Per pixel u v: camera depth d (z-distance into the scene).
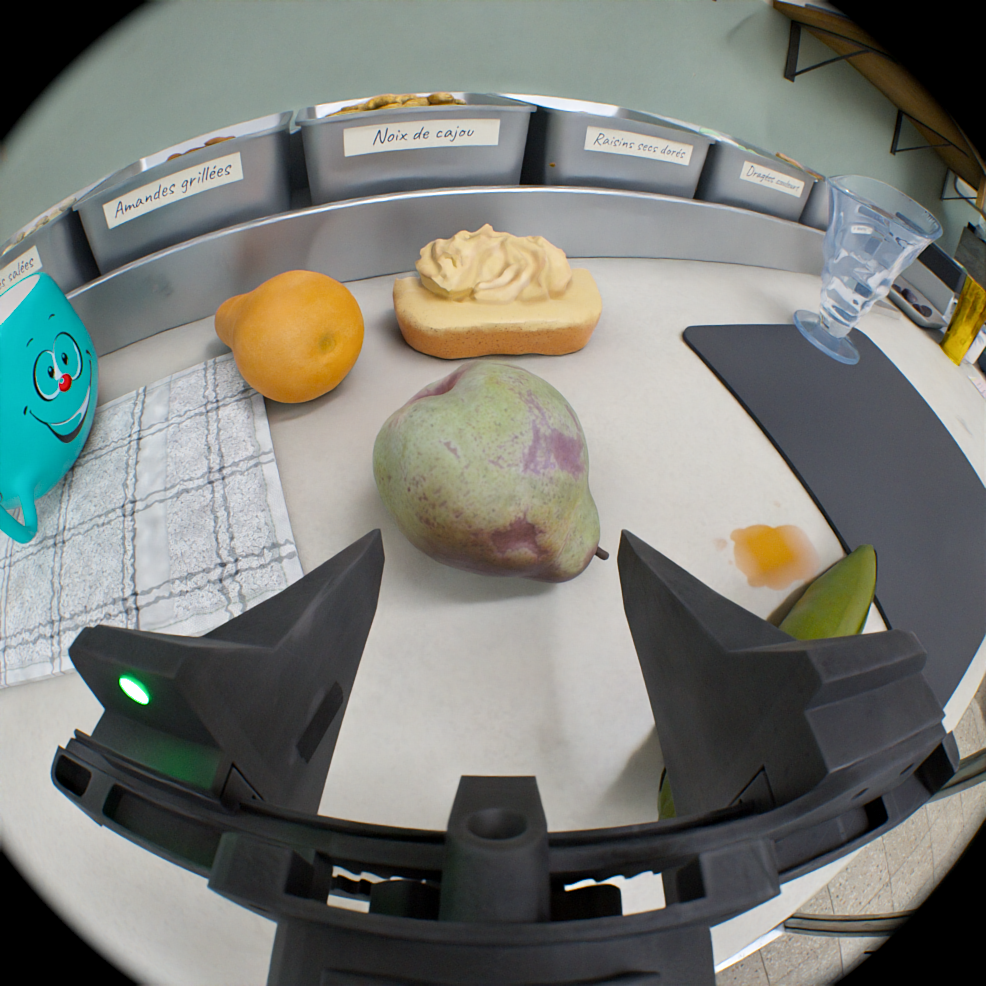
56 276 0.207
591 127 0.275
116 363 0.258
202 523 0.181
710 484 0.214
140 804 0.051
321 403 0.233
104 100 0.195
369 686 0.151
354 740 0.139
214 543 0.175
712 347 0.283
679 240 0.361
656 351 0.278
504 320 0.233
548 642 0.165
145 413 0.220
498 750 0.141
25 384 0.126
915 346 0.382
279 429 0.221
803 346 0.305
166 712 0.052
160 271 0.240
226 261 0.260
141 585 0.159
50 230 0.176
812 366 0.288
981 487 0.234
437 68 0.336
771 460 0.228
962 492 0.226
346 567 0.103
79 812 0.095
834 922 0.351
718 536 0.196
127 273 0.227
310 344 0.195
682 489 0.211
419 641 0.163
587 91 0.392
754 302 0.347
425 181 0.287
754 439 0.237
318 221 0.265
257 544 0.177
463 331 0.235
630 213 0.328
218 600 0.160
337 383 0.225
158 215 0.224
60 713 0.120
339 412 0.229
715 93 0.399
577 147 0.290
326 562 0.105
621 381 0.256
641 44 0.335
